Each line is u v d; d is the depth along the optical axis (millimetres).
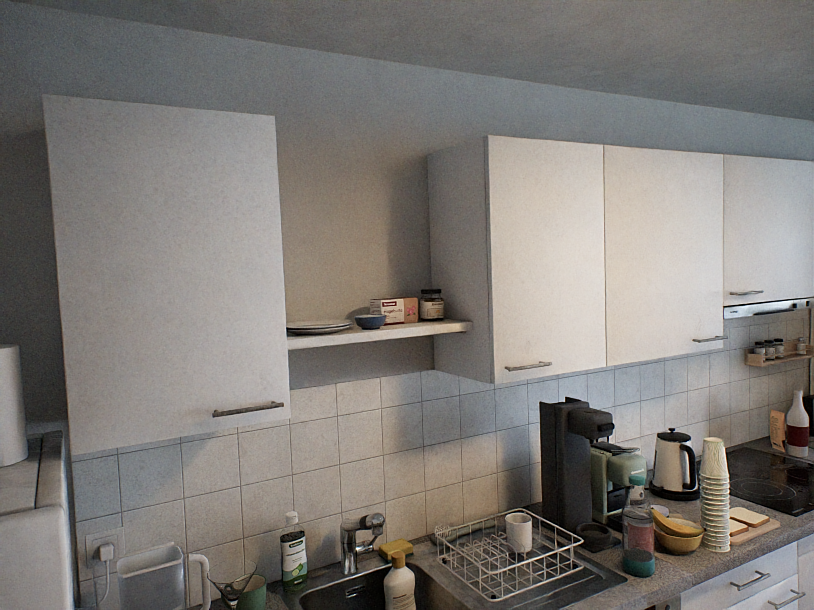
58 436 1371
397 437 1938
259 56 1676
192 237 1293
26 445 1221
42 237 1442
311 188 1765
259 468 1718
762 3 1568
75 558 1507
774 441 2743
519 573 1764
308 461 1791
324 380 1811
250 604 1554
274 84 1699
